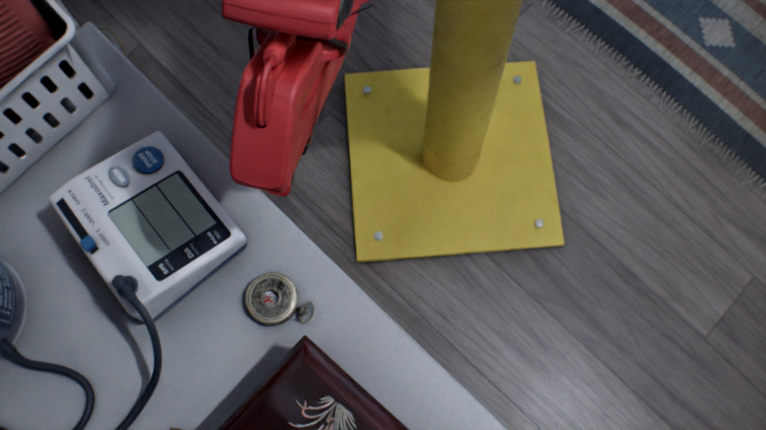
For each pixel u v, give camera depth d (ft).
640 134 5.369
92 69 2.128
